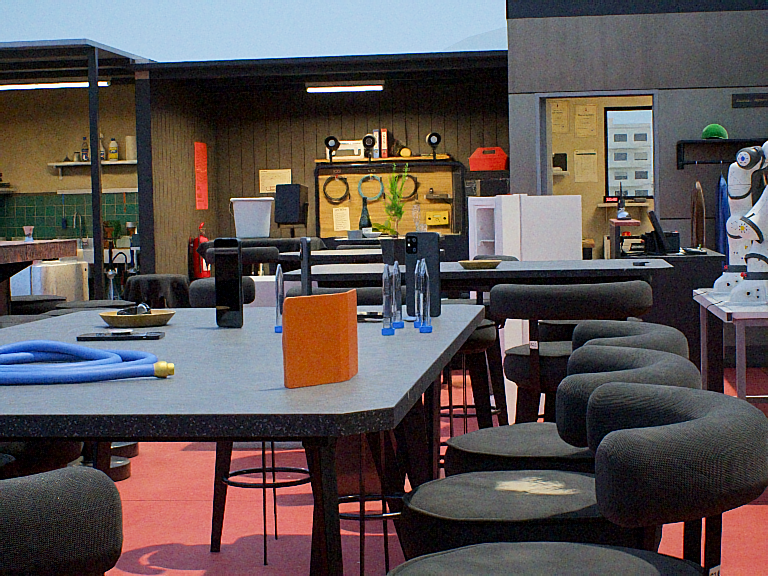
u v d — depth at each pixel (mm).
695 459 1614
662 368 2228
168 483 6894
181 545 5606
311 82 12768
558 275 4926
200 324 2894
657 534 2307
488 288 5984
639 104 13747
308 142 14155
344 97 14089
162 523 6010
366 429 1623
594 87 11112
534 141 11190
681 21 11006
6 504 1354
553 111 13847
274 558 5365
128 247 14066
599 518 2212
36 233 14541
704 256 8251
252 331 2700
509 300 4568
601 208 13843
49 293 10698
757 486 1698
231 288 2784
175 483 6890
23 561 1357
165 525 5970
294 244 10205
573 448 2783
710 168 11038
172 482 6917
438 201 14016
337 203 14137
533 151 11195
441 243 11861
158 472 7191
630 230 13821
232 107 14228
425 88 13988
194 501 6453
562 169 13314
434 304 2935
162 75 12061
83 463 7054
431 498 2345
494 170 13448
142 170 12111
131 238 13042
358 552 5430
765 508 6021
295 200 12014
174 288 10625
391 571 1895
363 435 4735
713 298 7023
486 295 9013
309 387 1836
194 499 6498
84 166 14446
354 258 6966
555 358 4569
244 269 10884
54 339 2623
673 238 8630
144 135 12093
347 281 5102
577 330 3108
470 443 2877
